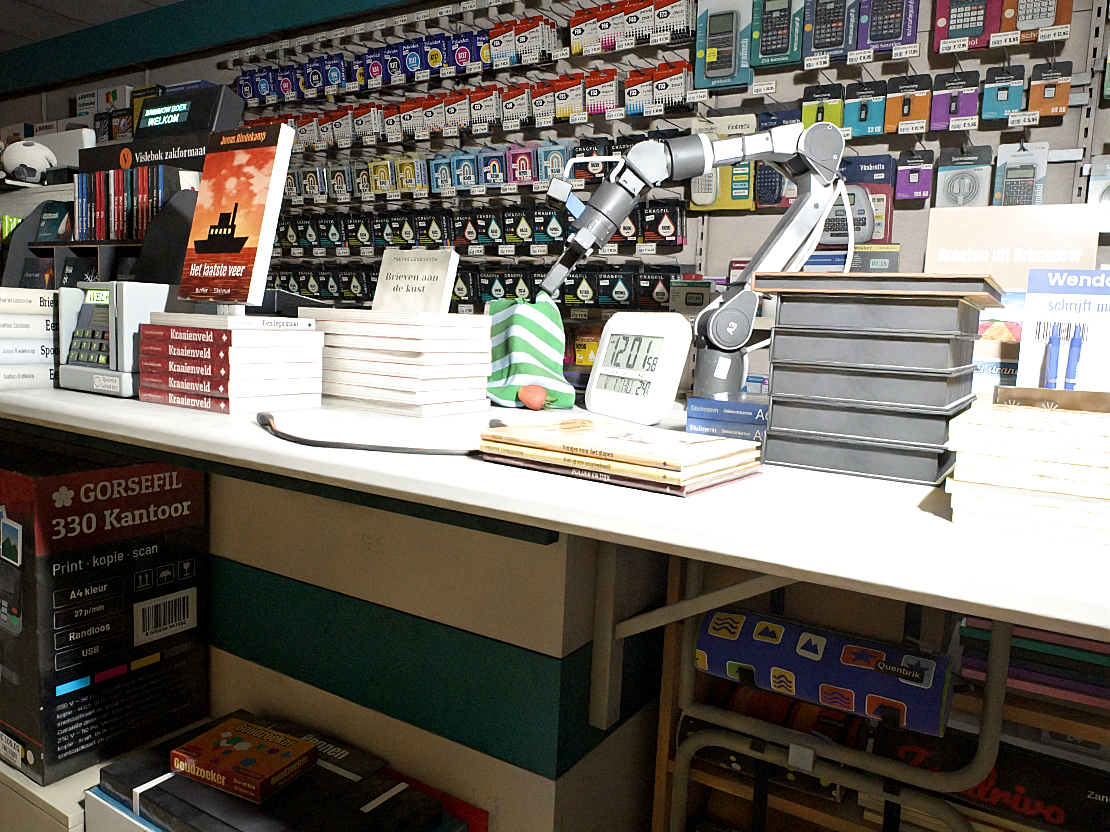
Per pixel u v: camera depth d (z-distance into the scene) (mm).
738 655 956
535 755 978
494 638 999
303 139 3363
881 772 946
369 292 3247
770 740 1018
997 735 881
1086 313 854
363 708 1130
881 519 537
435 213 3011
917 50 2050
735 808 1254
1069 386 854
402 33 3305
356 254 3528
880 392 688
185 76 4061
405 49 2991
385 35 3353
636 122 2789
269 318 957
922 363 667
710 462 611
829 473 707
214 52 3931
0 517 1105
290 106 3679
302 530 1170
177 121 1407
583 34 2633
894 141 2364
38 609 1069
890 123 2171
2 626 1124
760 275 725
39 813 1082
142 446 871
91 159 1493
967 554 459
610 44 2584
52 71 3938
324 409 1003
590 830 1059
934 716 849
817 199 1167
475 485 630
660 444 645
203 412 921
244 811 970
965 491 534
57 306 1095
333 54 3220
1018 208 1066
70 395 1026
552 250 3003
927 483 666
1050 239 1049
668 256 2627
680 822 1091
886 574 472
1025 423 545
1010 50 2194
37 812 1085
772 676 940
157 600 1213
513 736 994
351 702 1142
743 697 1234
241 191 972
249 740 1074
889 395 684
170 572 1227
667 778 1156
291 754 1045
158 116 1441
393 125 3128
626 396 1034
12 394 1020
